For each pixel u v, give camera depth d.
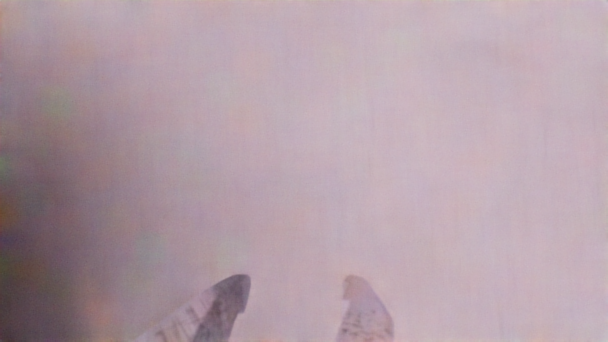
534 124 0.542
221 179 0.618
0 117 0.692
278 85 0.606
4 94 0.692
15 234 0.680
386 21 0.580
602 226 0.524
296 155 0.598
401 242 0.568
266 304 0.600
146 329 0.633
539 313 0.534
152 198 0.637
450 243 0.556
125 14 0.655
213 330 0.095
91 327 0.650
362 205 0.579
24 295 0.674
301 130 0.598
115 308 0.643
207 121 0.625
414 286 0.563
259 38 0.614
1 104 0.692
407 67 0.573
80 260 0.657
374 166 0.578
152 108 0.642
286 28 0.607
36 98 0.680
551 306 0.532
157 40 0.644
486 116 0.553
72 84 0.669
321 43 0.596
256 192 0.608
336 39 0.593
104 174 0.654
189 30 0.634
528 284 0.537
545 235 0.535
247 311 0.605
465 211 0.554
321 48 0.596
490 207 0.549
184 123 0.631
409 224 0.567
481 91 0.555
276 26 0.609
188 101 0.631
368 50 0.584
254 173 0.609
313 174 0.593
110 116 0.655
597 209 0.525
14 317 0.676
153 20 0.646
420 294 0.561
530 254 0.538
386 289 0.570
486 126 0.552
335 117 0.590
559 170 0.535
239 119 0.616
